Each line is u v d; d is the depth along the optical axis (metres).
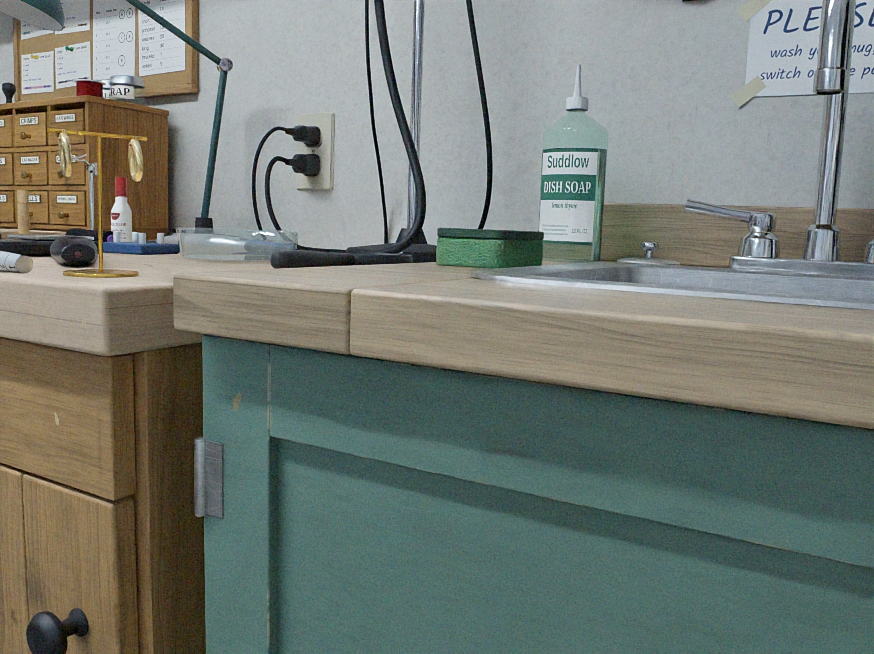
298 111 1.118
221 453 0.448
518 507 0.362
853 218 0.756
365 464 0.406
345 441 0.401
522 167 0.949
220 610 0.464
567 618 0.355
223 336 0.411
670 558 0.327
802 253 0.728
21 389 0.506
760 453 0.297
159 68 1.241
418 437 0.378
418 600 0.397
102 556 0.479
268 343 0.423
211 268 0.630
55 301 0.450
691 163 0.847
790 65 0.784
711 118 0.831
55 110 1.149
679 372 0.289
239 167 1.188
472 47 0.967
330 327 0.372
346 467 0.413
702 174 0.842
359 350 0.365
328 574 0.427
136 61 1.269
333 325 0.371
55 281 0.454
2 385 0.517
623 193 0.889
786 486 0.293
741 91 0.811
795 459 0.291
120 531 0.475
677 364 0.289
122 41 1.281
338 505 0.418
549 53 0.917
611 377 0.303
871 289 0.639
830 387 0.263
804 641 0.303
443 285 0.407
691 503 0.313
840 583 0.294
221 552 0.458
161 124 1.214
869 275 0.684
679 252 0.846
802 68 0.779
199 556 0.523
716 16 0.818
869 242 0.697
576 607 0.352
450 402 0.366
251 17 1.146
